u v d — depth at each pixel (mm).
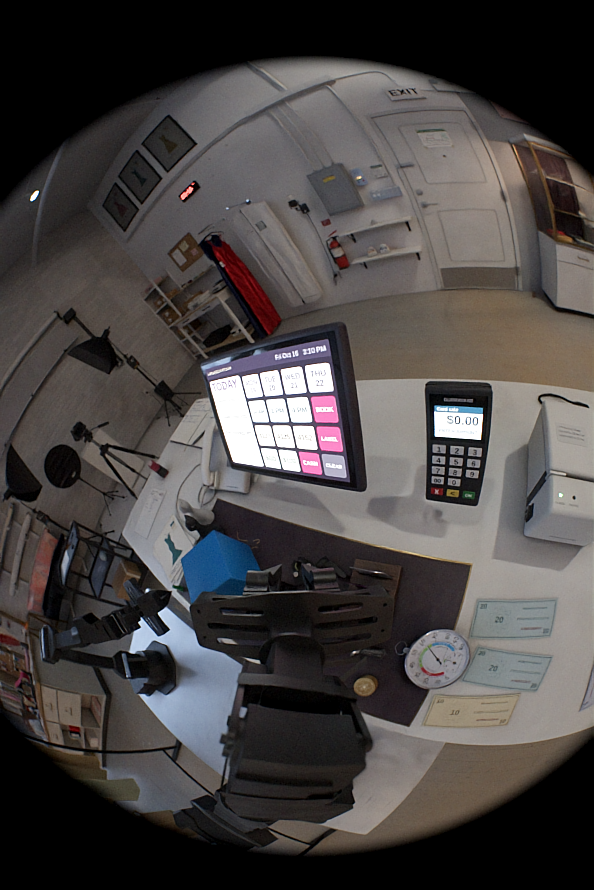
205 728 370
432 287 2086
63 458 2112
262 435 411
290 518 538
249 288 2598
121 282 2657
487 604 274
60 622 1988
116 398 3112
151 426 3545
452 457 280
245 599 149
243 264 2442
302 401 336
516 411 408
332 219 1777
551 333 1159
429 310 1939
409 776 153
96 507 2927
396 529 421
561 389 361
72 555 1059
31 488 1310
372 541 430
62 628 1982
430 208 1299
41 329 1693
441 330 1720
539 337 1209
